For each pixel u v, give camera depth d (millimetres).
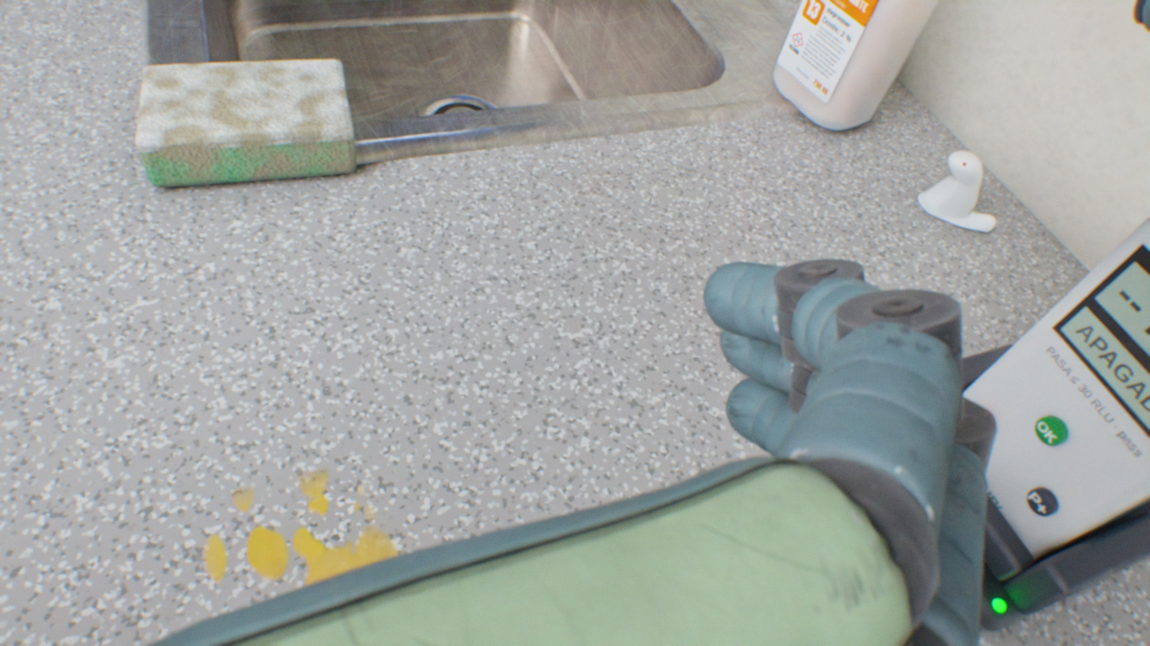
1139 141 449
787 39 516
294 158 397
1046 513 292
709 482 53
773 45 590
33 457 291
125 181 392
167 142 367
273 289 363
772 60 575
